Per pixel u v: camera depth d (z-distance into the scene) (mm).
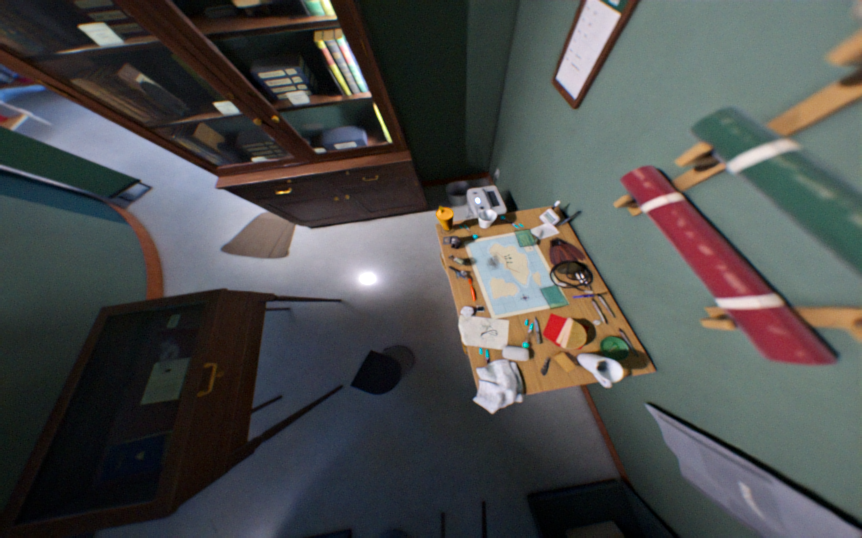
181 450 659
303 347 1627
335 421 1416
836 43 304
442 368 1525
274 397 1491
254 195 1470
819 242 310
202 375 752
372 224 2100
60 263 1468
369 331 1658
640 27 534
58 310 1352
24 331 1220
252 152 1323
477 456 1308
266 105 984
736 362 529
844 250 289
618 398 1059
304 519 1221
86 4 693
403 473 1289
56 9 777
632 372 762
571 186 967
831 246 299
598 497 1135
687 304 607
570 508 1122
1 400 1105
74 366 780
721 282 432
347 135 1351
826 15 306
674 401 739
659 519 1002
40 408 1197
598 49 647
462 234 1043
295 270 1916
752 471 518
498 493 1233
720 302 442
